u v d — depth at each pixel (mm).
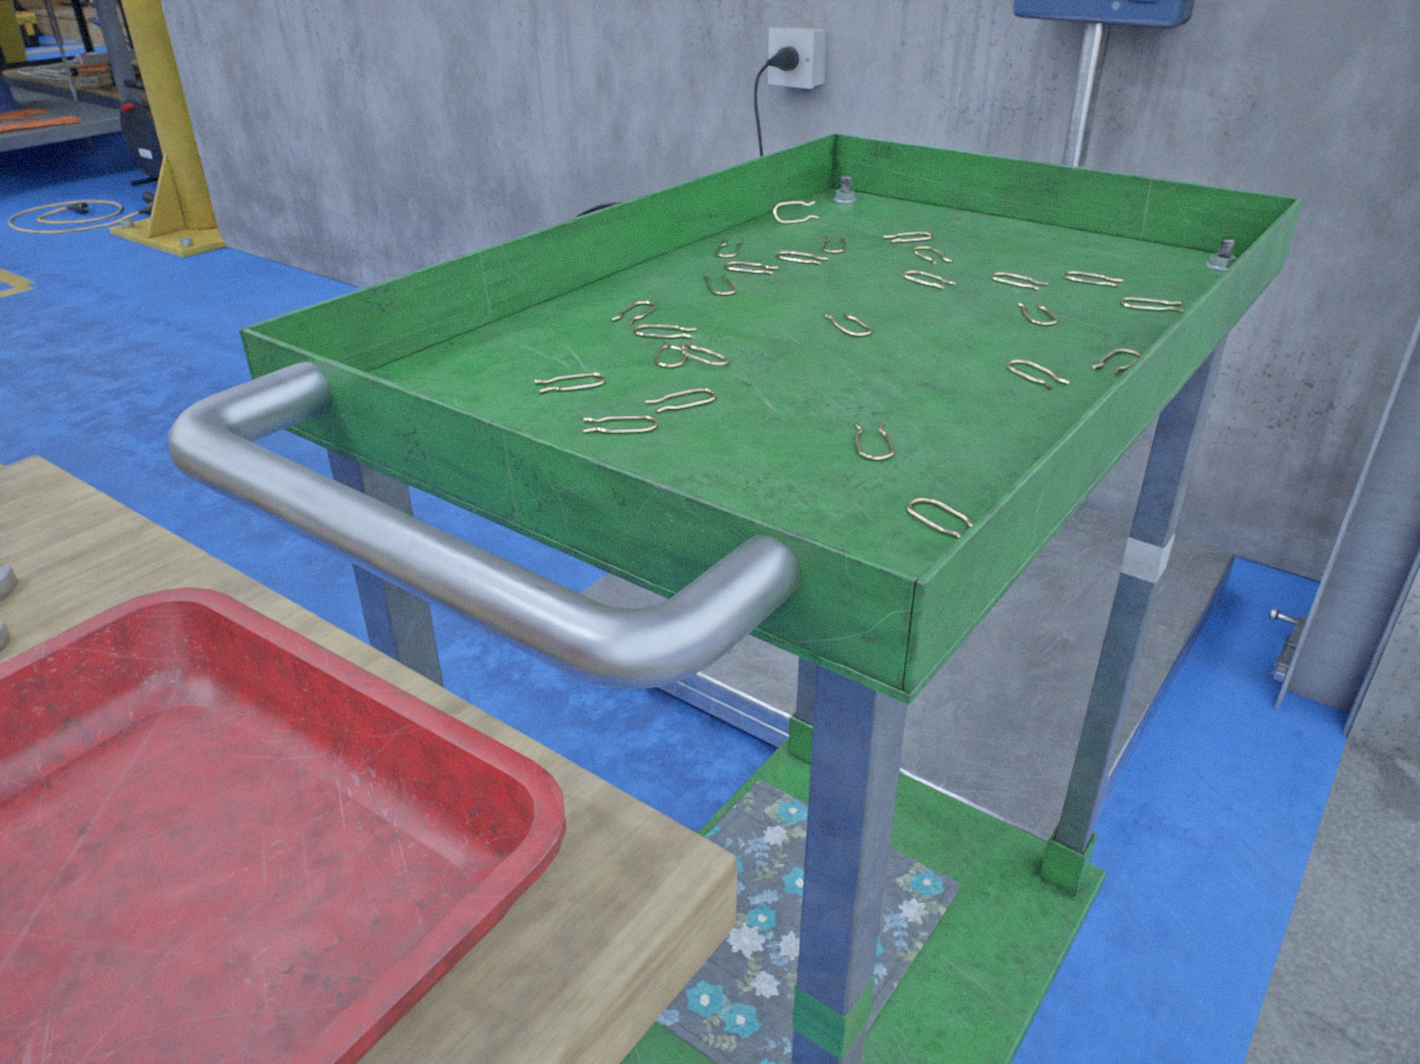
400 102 2334
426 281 522
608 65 1953
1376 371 1415
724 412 471
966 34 1545
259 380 412
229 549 1669
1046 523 374
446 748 233
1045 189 714
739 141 1855
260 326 457
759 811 998
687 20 1813
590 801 250
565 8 1956
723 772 1251
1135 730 1197
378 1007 177
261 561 1640
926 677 315
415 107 2312
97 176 3763
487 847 232
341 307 487
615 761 1267
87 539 349
